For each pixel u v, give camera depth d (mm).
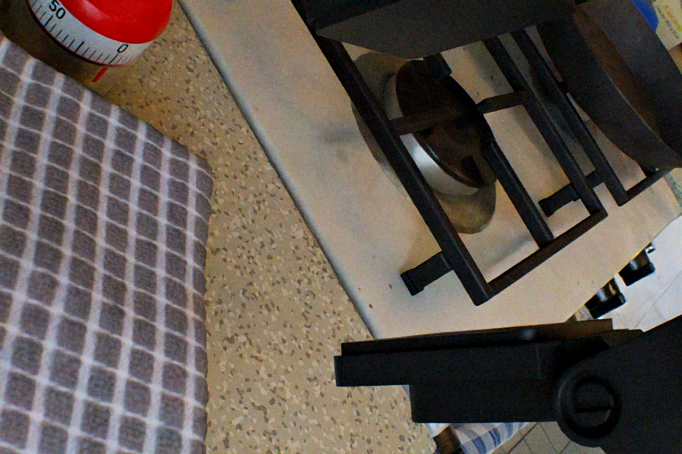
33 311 242
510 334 129
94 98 311
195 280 301
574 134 730
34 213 263
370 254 503
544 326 135
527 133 742
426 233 554
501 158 583
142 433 248
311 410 401
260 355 395
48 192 272
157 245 295
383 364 142
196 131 438
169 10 370
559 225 698
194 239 311
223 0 523
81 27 342
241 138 460
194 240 311
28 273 248
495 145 585
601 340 127
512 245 626
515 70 678
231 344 386
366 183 534
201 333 287
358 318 456
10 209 256
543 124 675
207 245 406
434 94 595
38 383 232
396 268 514
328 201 499
